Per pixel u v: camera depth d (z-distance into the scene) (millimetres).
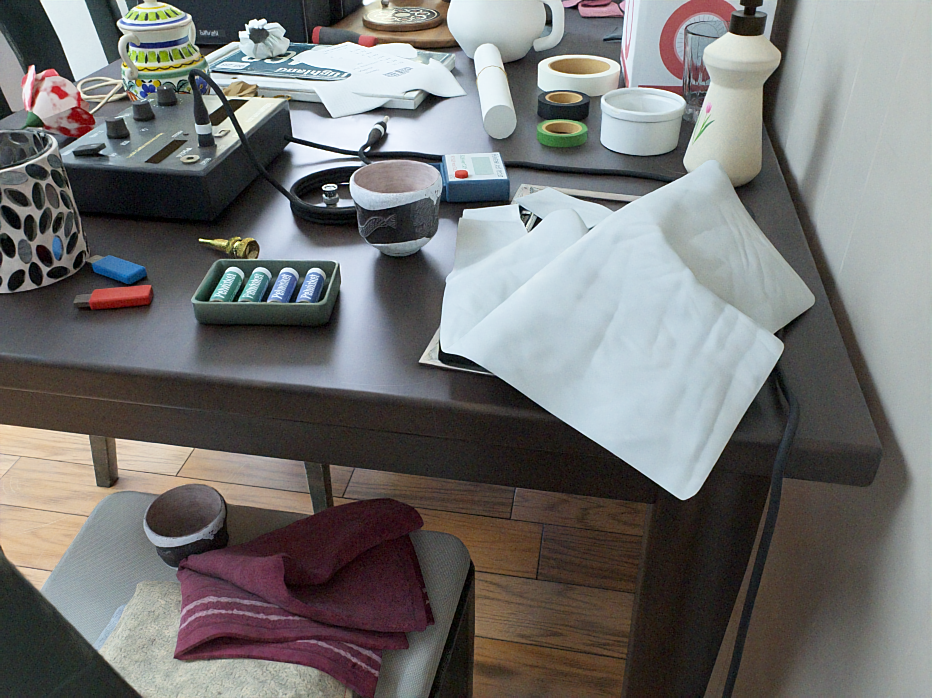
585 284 508
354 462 637
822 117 764
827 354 552
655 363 488
